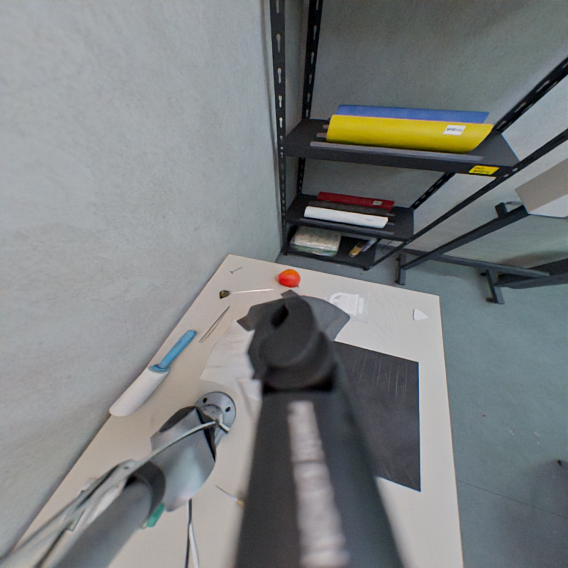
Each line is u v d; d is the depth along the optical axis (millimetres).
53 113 159
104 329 278
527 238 1022
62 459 292
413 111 500
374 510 51
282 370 100
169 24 213
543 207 541
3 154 143
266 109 480
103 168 205
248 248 737
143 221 273
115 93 191
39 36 139
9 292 173
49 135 161
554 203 522
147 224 281
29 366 208
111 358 309
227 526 260
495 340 1088
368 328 414
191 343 403
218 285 487
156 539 254
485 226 747
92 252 225
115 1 168
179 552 248
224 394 343
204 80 282
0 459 215
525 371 994
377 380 356
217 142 357
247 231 663
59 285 207
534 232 970
